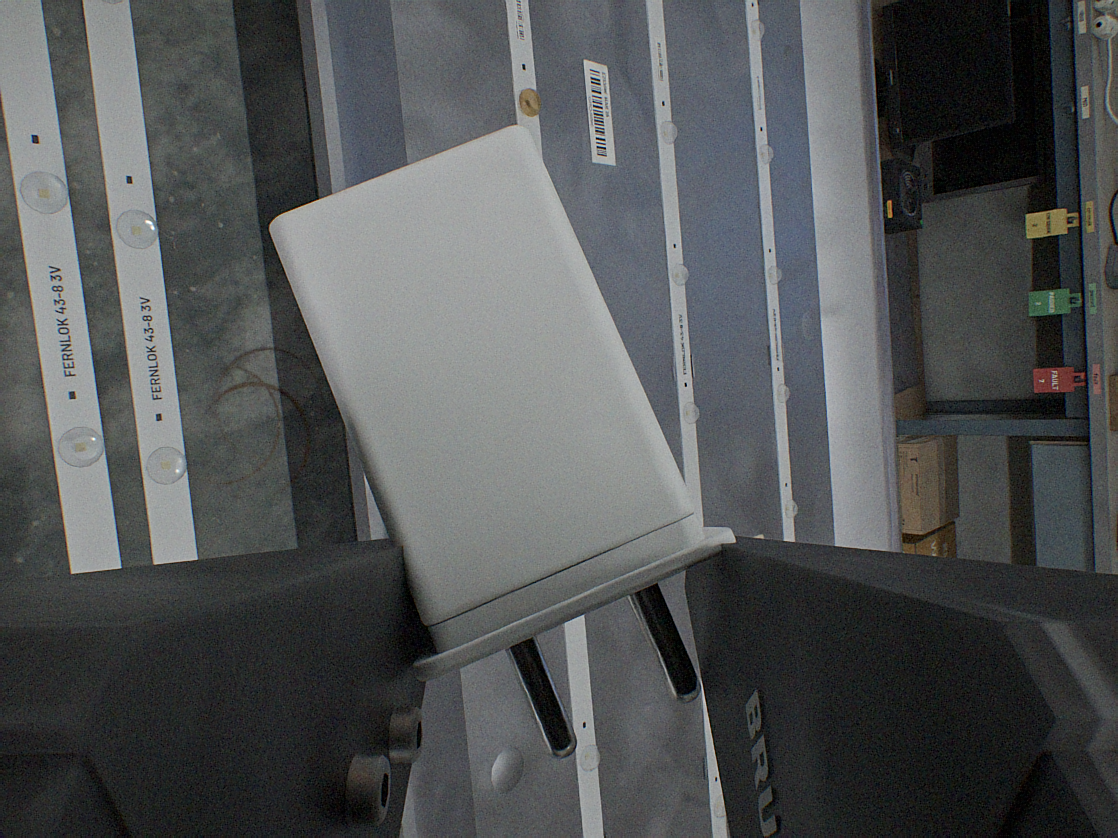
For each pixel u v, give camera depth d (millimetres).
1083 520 1685
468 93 421
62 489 303
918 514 1966
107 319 316
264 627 53
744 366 616
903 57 1923
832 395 716
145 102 327
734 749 93
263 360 362
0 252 291
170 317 333
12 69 293
